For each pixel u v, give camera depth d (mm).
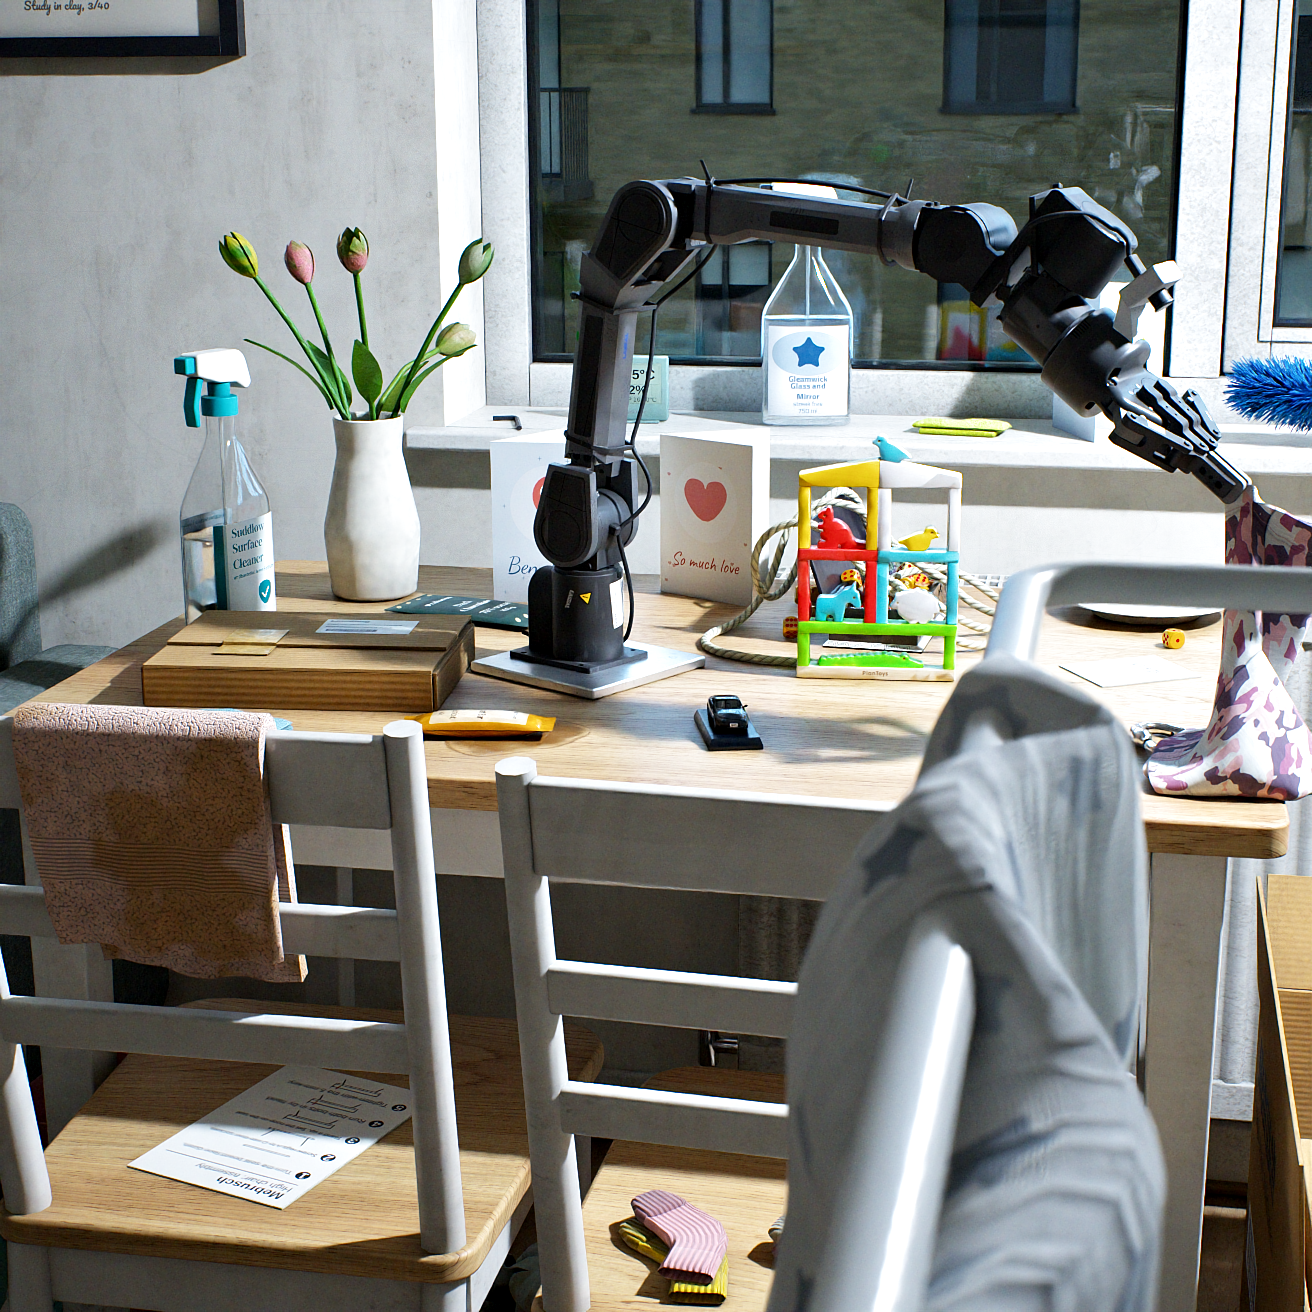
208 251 2595
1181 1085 1697
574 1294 1503
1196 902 1659
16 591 2636
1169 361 2587
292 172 2551
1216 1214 2558
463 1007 2771
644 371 2592
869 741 1801
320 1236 1614
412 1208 1653
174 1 2517
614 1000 1398
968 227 1715
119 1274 1655
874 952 203
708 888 1344
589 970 1398
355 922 1494
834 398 2553
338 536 2269
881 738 1809
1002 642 292
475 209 2669
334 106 2521
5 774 1493
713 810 1321
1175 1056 1692
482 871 1788
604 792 1336
